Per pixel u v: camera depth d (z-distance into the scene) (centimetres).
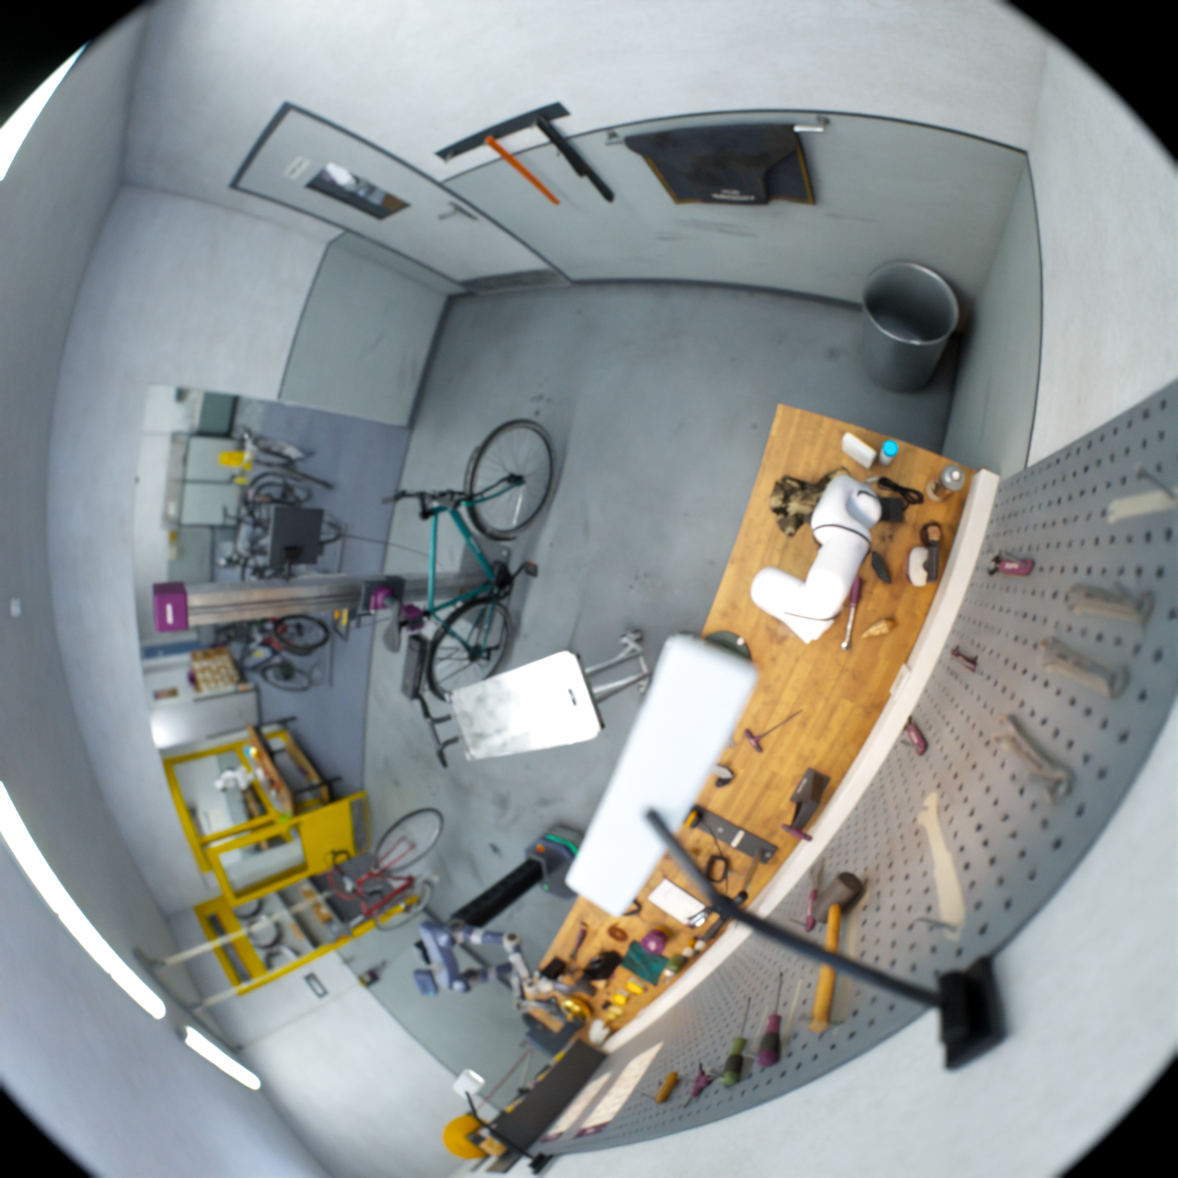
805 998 46.1
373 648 399.6
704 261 170.2
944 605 78.2
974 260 78.7
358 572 404.7
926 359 117.0
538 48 53.6
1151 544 16.3
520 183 134.4
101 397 134.0
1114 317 18.7
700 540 219.2
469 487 205.3
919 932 32.3
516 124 92.7
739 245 145.4
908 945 32.6
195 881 278.5
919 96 31.5
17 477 75.9
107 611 181.2
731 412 201.8
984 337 88.2
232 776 411.9
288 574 186.8
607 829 41.5
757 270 161.0
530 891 315.3
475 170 125.9
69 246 52.6
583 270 217.3
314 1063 193.9
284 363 227.8
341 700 455.4
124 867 174.7
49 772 91.4
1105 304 19.9
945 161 47.7
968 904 27.0
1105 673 18.8
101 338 116.9
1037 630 37.5
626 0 32.2
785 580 75.0
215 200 122.1
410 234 193.8
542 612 279.4
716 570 216.0
